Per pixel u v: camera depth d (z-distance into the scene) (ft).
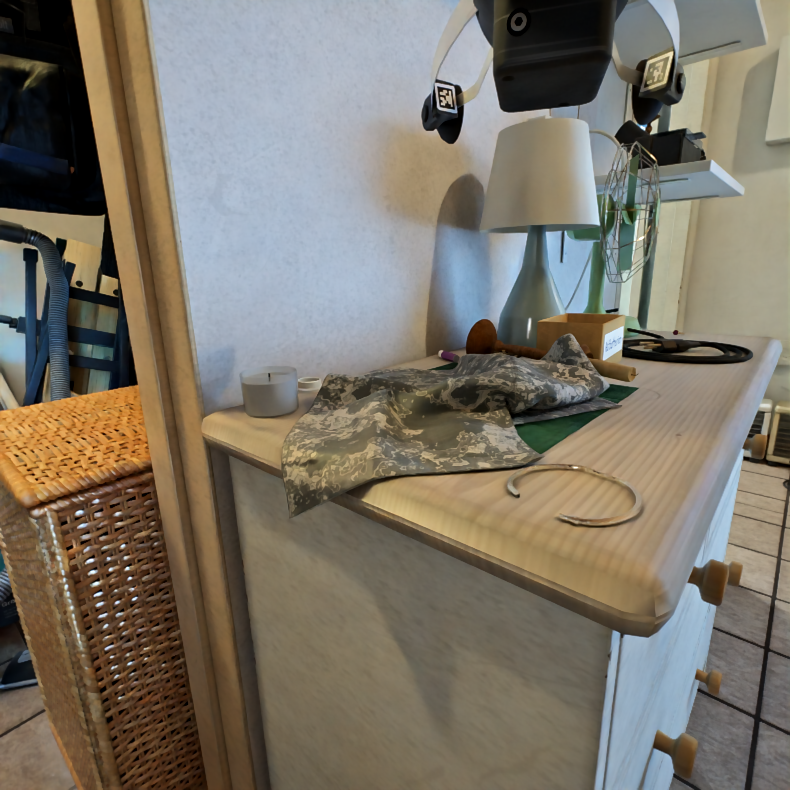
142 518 1.831
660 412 1.317
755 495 5.324
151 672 1.961
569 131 1.966
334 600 1.275
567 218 1.986
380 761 1.293
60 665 1.978
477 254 2.520
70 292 4.208
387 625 1.141
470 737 1.028
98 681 1.872
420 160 2.064
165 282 1.430
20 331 4.129
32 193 3.310
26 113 2.890
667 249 6.482
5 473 1.666
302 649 1.455
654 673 1.211
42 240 4.044
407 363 2.079
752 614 3.555
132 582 1.844
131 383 5.212
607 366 1.538
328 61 1.630
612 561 0.682
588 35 0.523
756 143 6.055
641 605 0.641
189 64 1.293
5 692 3.069
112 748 1.866
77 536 1.665
